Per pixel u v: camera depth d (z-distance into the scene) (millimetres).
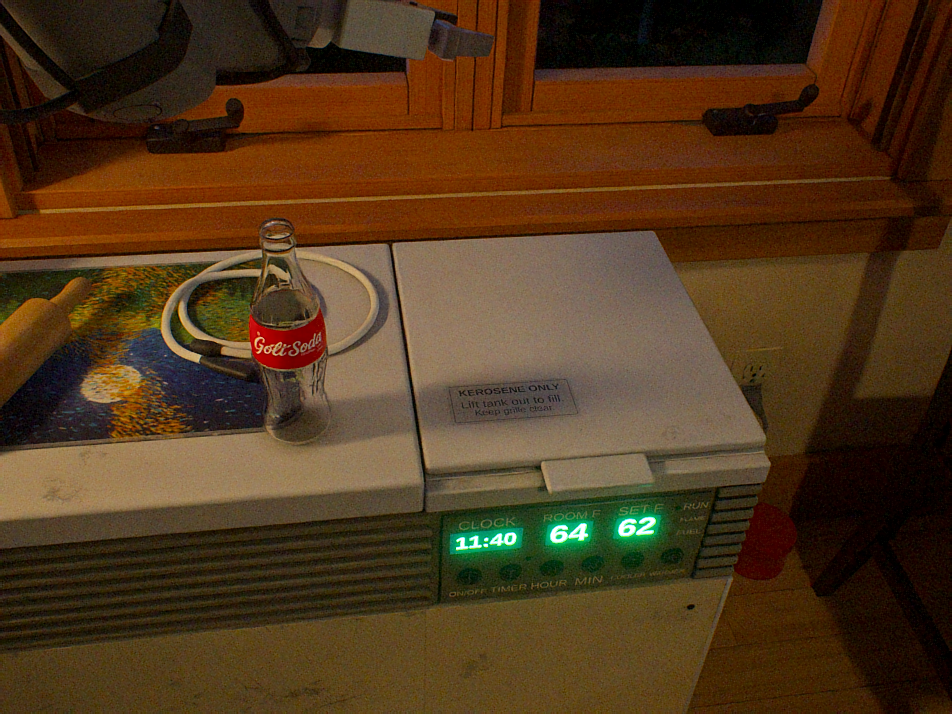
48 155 1052
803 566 1458
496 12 1058
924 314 1304
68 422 699
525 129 1155
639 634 843
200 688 792
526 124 1152
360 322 808
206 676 783
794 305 1256
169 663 764
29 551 661
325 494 663
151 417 707
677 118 1178
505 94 1138
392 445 697
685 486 718
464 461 688
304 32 642
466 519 706
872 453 1456
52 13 493
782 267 1212
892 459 1467
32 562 671
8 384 692
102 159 1051
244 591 730
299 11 635
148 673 768
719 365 785
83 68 532
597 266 889
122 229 984
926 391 1406
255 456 682
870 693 1295
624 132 1158
